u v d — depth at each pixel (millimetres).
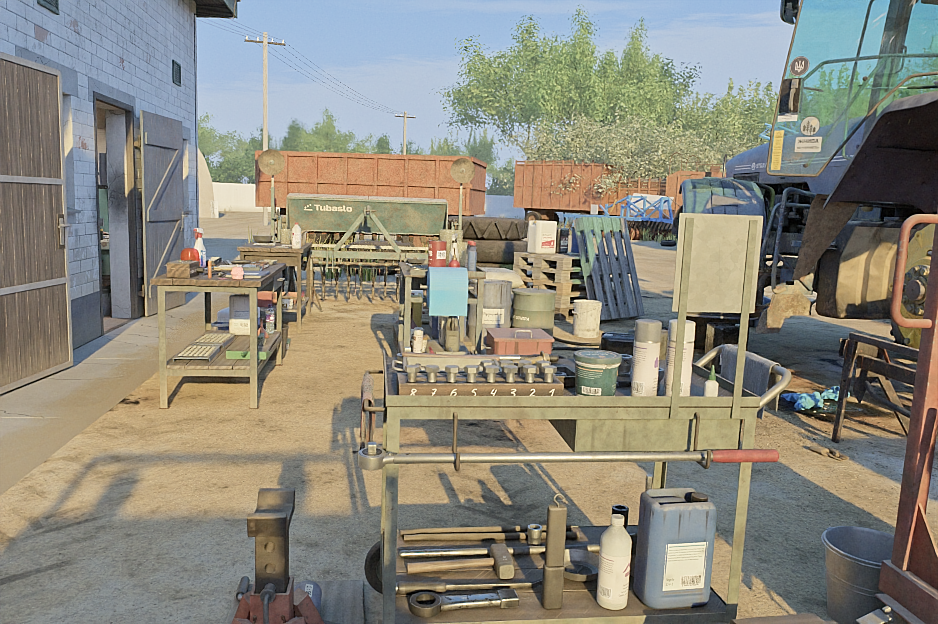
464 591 1968
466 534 2264
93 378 4985
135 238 7310
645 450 1827
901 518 2056
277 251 6800
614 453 1738
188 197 9405
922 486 2014
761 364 2027
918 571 2016
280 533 1615
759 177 7230
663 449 1833
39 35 5154
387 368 2083
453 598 1887
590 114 47609
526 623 1839
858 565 2218
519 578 2047
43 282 4849
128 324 7058
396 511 1749
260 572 1668
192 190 9586
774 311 5448
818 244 4989
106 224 9614
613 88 48868
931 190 4746
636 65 47972
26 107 4600
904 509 2045
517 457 1703
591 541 2292
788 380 1897
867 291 5083
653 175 41748
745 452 1776
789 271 5416
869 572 2203
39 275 4811
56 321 5029
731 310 1774
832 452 3953
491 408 1740
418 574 2048
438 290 4534
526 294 6608
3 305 4454
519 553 2183
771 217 5795
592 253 8312
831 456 3911
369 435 1916
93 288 6255
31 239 4708
